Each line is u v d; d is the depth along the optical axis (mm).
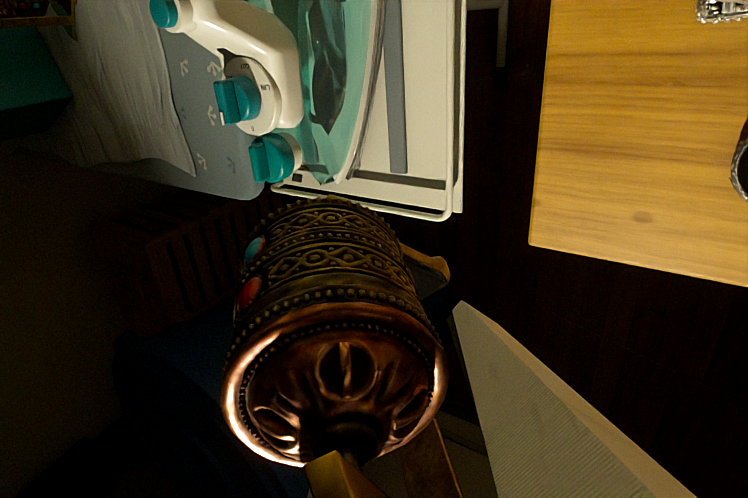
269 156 324
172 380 927
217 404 863
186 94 486
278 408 64
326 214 90
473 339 64
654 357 1230
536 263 1305
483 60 1143
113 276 1511
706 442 1251
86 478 1598
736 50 212
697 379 1190
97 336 1655
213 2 249
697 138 235
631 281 1176
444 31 324
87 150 662
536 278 1326
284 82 293
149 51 486
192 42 446
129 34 494
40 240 1434
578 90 257
